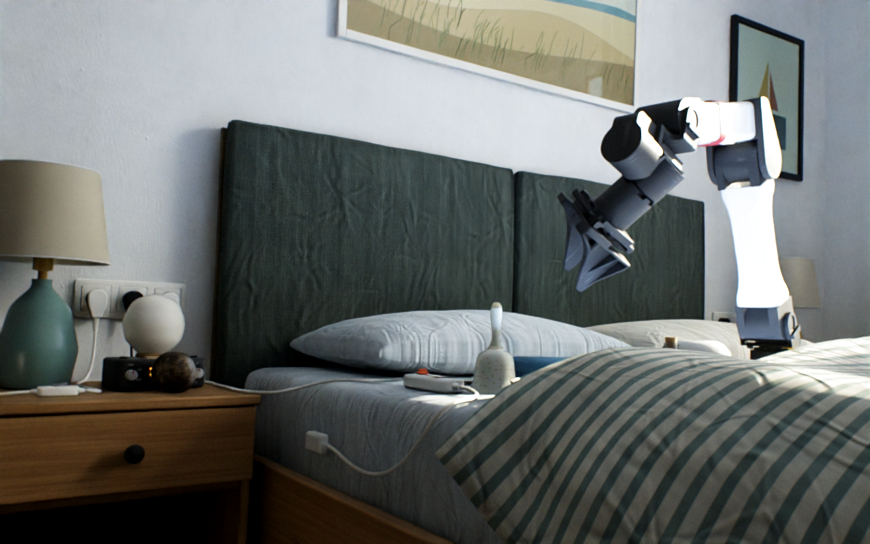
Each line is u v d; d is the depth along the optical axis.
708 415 0.624
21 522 1.513
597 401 0.716
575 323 2.271
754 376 0.649
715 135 1.079
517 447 0.731
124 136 1.663
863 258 3.021
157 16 1.709
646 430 0.646
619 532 0.612
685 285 2.554
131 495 1.293
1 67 1.541
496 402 0.767
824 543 0.495
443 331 1.474
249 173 1.736
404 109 2.056
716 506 0.563
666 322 2.033
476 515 0.938
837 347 1.004
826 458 0.529
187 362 1.389
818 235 3.133
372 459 1.161
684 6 2.710
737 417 0.606
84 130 1.620
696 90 2.735
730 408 0.618
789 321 1.226
